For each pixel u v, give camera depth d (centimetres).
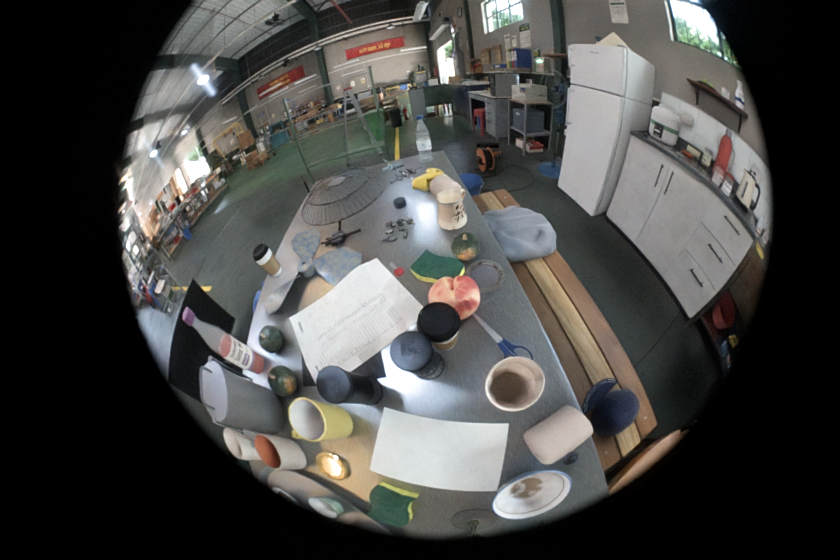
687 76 42.4
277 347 27.3
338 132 594.4
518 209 106.1
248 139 621.0
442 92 486.3
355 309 38.9
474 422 19.8
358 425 18.7
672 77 58.4
